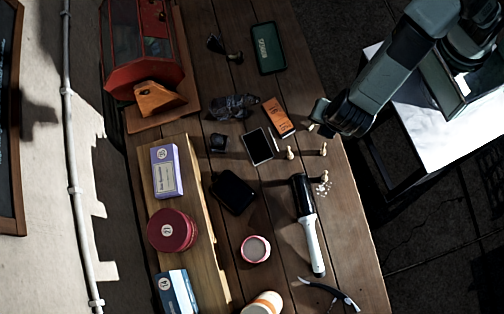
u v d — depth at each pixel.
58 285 0.782
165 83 1.185
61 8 1.166
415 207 1.812
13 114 0.766
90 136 1.199
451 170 1.829
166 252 0.996
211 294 1.036
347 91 0.696
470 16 0.537
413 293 1.699
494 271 1.650
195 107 1.283
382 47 0.625
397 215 1.815
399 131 1.924
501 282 1.625
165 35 1.106
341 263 1.104
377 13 2.122
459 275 1.681
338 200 1.155
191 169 1.141
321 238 1.133
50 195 0.876
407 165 1.872
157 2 1.139
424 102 1.164
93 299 0.887
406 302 1.692
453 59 0.936
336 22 2.139
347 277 1.090
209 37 1.369
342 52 2.084
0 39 0.767
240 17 1.374
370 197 1.860
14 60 0.806
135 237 1.319
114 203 1.239
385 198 1.759
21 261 0.680
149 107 1.238
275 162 1.214
